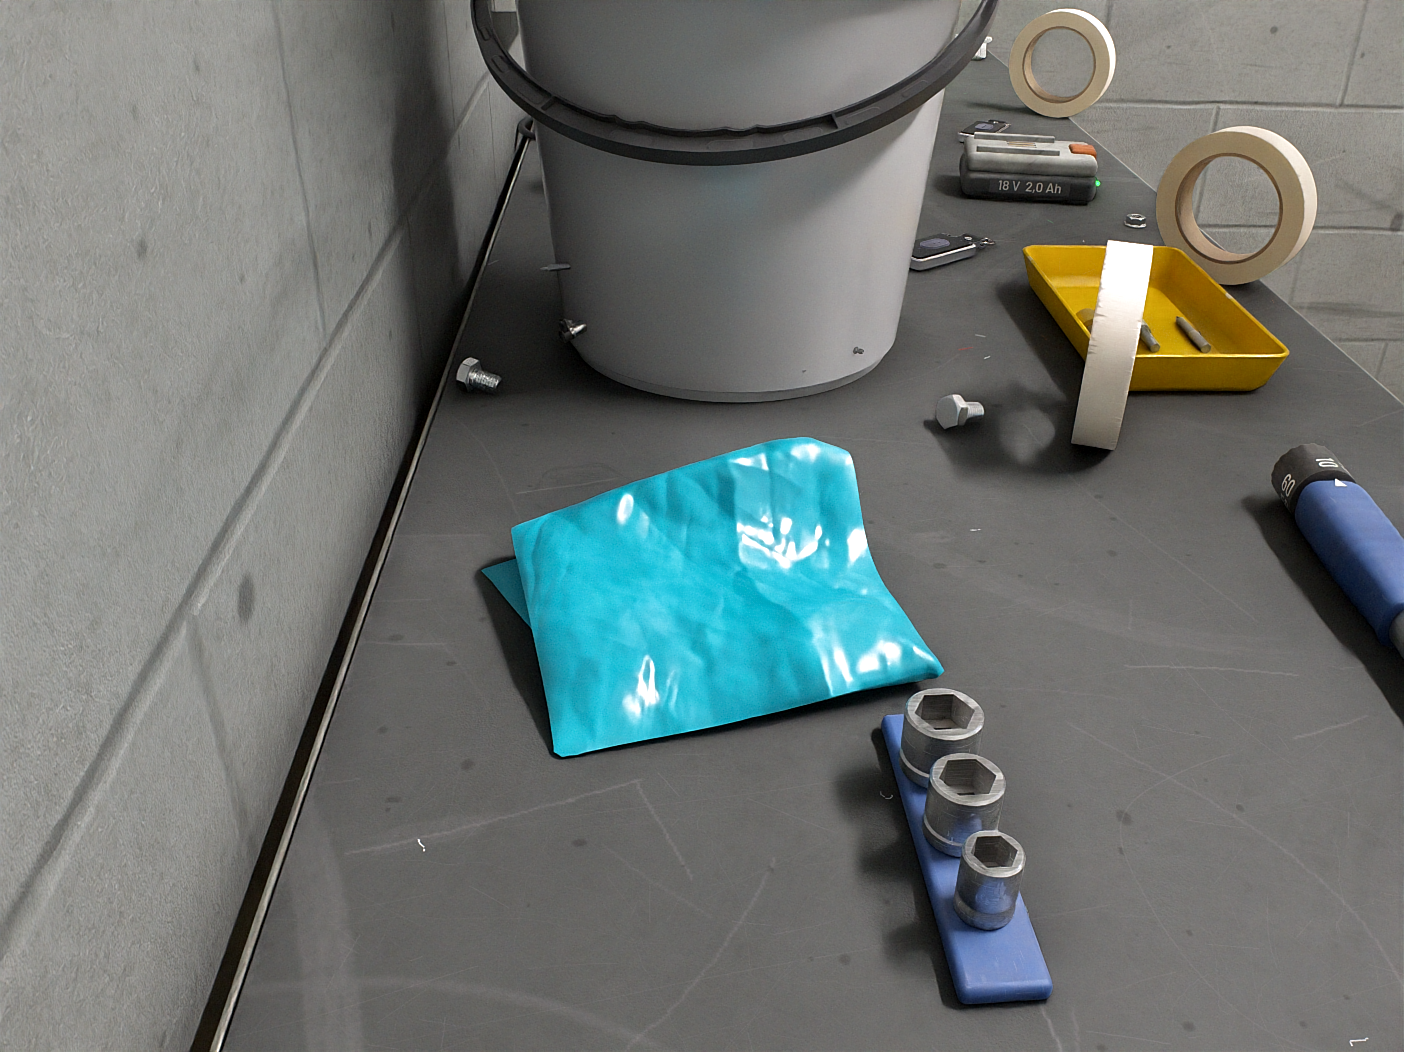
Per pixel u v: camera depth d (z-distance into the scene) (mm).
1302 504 601
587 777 461
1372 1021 372
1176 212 923
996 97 1447
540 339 812
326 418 547
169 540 370
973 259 957
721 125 630
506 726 485
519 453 677
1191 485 657
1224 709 499
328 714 493
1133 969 389
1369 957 393
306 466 516
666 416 718
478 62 1010
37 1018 285
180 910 374
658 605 516
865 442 694
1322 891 417
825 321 712
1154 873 423
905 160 686
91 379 319
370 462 630
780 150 618
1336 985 383
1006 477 662
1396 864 427
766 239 669
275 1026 367
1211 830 441
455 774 462
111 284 331
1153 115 1914
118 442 335
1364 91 1904
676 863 426
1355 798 455
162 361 366
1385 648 535
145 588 353
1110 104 1903
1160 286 899
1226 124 1925
